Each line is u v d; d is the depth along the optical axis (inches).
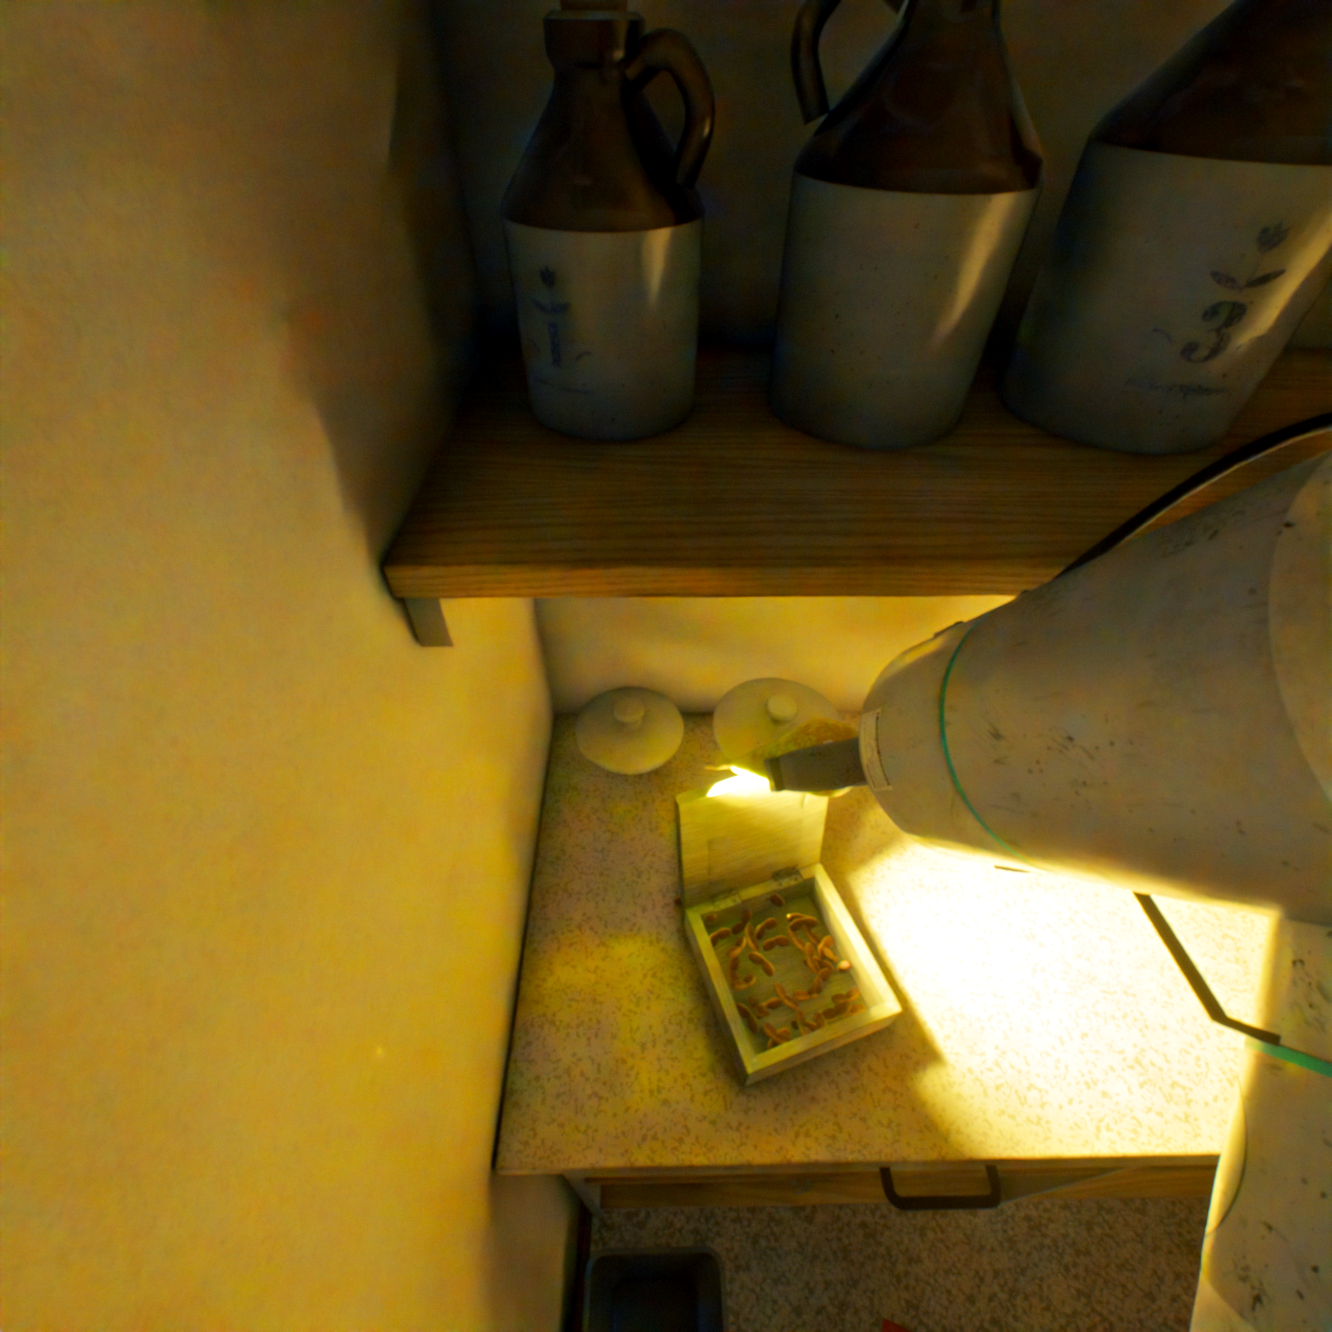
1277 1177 5.90
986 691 7.39
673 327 13.49
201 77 7.01
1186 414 13.84
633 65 11.19
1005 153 11.16
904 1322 41.15
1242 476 14.07
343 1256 10.09
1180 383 13.41
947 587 11.94
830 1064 21.12
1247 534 4.71
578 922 24.35
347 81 10.39
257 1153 7.91
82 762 5.51
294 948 8.75
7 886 4.87
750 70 15.26
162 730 6.41
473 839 17.48
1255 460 14.60
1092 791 5.96
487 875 18.94
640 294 12.64
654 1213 44.77
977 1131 19.89
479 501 12.98
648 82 11.46
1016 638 7.14
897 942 23.95
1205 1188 42.91
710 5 14.48
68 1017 5.37
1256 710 4.35
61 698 5.32
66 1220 5.34
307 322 9.15
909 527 12.49
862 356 13.28
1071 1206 45.29
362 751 10.82
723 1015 20.92
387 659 11.86
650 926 24.27
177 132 6.65
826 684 30.64
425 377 13.92
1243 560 4.62
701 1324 39.79
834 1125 19.96
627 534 12.21
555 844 26.63
